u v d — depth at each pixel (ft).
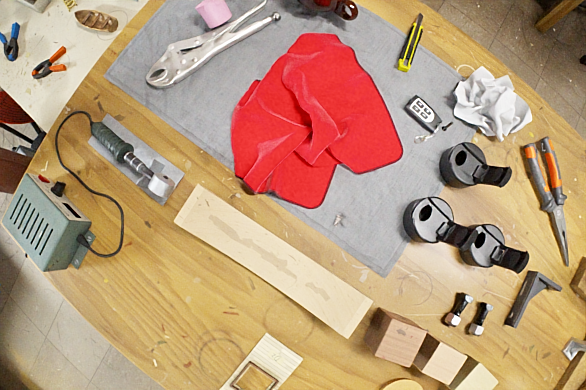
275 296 1.611
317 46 1.636
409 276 1.615
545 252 1.618
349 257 1.623
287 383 1.579
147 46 1.703
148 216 1.639
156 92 1.681
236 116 1.589
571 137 1.667
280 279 1.559
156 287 1.614
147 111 1.678
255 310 1.606
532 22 4.491
